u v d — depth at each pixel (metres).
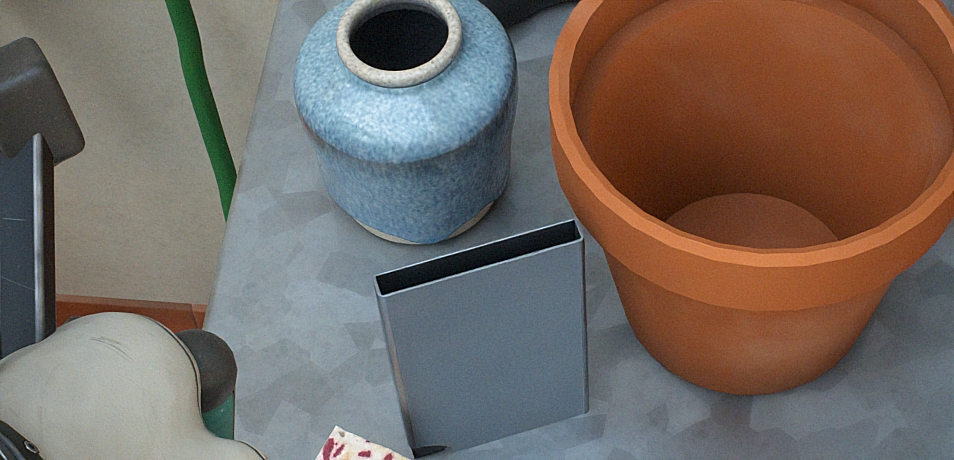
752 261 0.514
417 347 0.557
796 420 0.616
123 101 1.350
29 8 1.272
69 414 0.376
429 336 0.554
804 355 0.589
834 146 0.627
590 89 0.580
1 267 0.402
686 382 0.627
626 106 0.604
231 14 1.253
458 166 0.618
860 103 0.607
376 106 0.607
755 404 0.621
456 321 0.551
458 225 0.654
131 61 1.309
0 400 0.375
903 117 0.587
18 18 1.282
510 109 0.624
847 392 0.621
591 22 0.572
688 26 0.602
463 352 0.567
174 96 1.338
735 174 0.655
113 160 1.416
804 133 0.633
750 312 0.550
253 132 0.699
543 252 0.535
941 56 0.565
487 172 0.637
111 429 0.379
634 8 0.592
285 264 0.664
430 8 0.623
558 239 0.547
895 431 0.612
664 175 0.642
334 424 0.626
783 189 0.655
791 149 0.640
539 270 0.542
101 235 1.509
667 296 0.563
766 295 0.526
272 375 0.638
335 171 0.630
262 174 0.687
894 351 0.629
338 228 0.672
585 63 0.581
